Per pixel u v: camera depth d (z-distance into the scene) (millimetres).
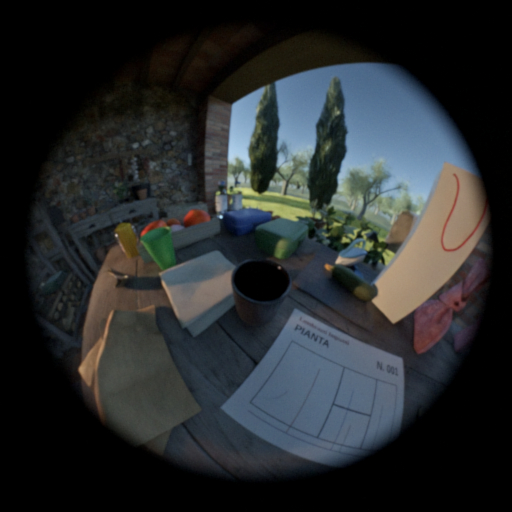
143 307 154
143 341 95
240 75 426
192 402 57
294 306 212
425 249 90
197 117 1038
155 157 1007
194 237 360
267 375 105
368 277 283
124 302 145
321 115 2399
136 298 165
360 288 202
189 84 511
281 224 394
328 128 2397
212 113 933
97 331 69
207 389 79
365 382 69
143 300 166
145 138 743
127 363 54
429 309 91
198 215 377
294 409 62
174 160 1251
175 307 166
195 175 1652
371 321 159
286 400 74
